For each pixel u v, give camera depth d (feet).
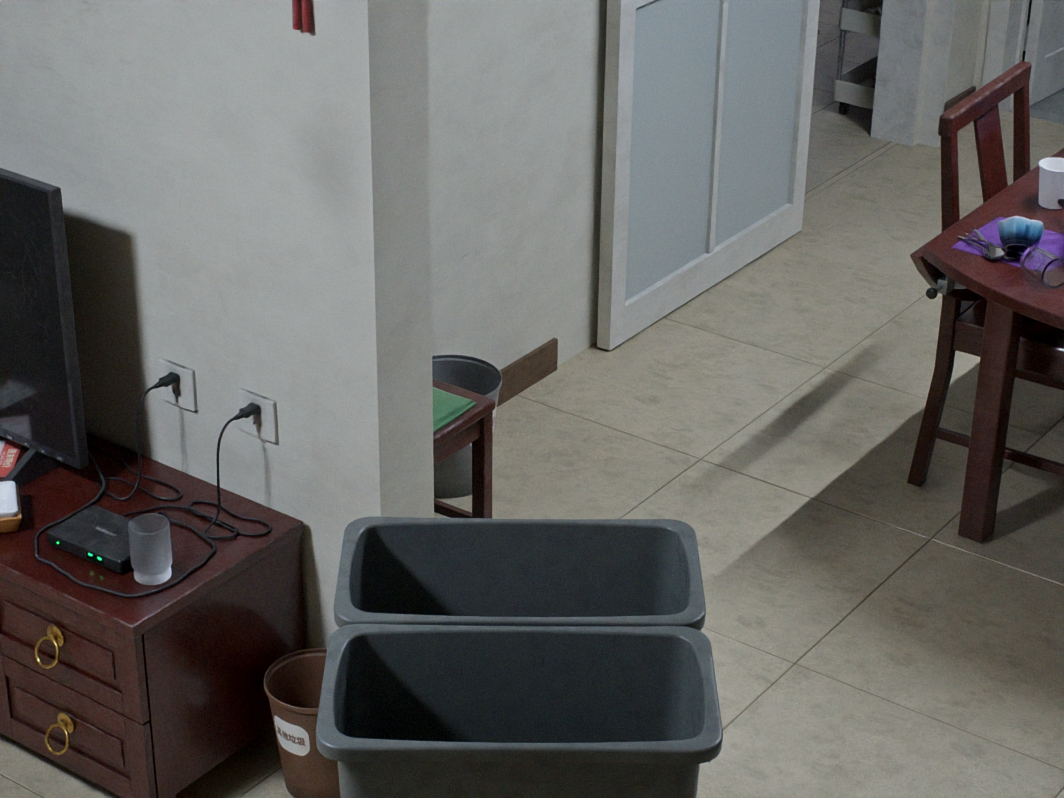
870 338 18.519
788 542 15.516
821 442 16.853
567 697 9.563
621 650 9.435
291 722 12.459
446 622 9.464
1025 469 16.509
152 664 11.973
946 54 22.116
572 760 8.680
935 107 22.431
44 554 12.331
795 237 20.447
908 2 21.994
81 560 12.278
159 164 12.301
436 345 16.408
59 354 12.506
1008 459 15.733
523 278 17.140
